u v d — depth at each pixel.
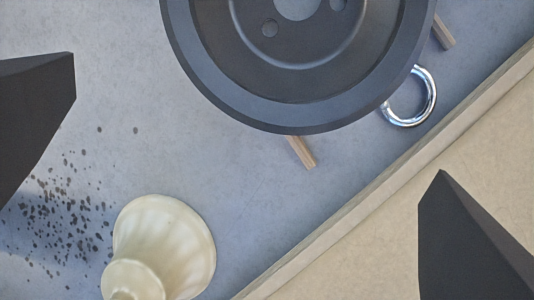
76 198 0.255
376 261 0.224
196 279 0.243
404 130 0.221
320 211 0.239
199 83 0.183
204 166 0.239
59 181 0.253
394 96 0.216
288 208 0.240
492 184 0.204
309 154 0.224
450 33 0.204
